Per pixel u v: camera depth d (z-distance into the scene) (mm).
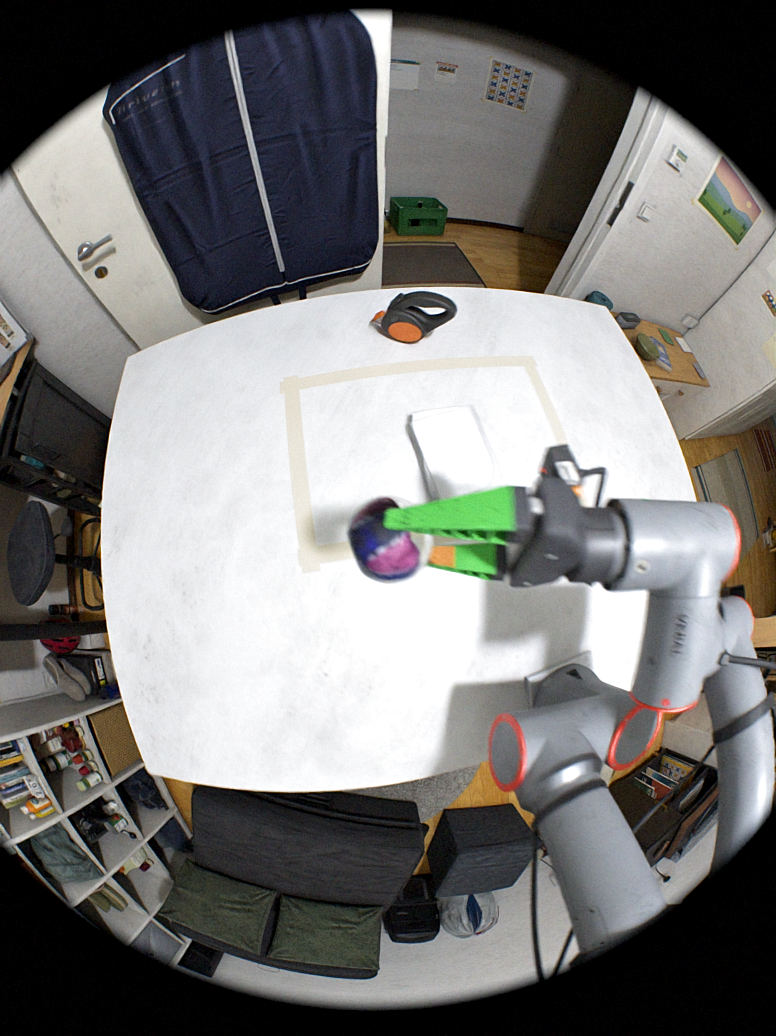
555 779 207
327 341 628
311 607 504
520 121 695
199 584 508
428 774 431
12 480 660
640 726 242
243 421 581
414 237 1754
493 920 332
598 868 76
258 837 616
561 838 139
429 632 496
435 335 636
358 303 659
